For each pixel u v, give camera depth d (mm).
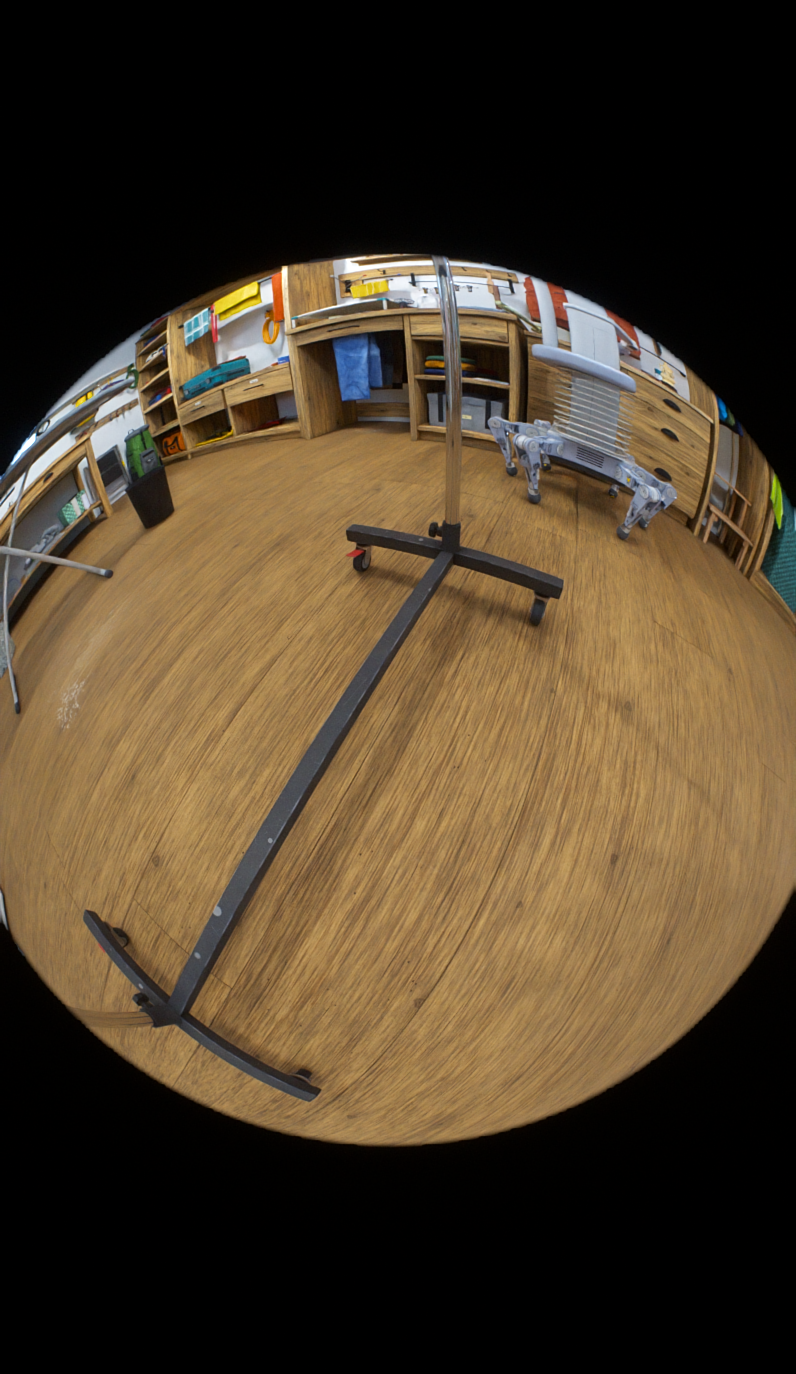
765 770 375
